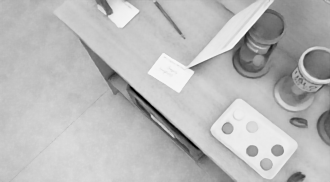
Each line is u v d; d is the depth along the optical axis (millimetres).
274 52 965
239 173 862
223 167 870
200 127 907
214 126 888
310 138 880
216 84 944
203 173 1644
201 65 965
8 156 1728
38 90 1838
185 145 1425
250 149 864
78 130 1752
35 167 1702
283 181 849
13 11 2015
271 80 938
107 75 1574
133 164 1678
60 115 1784
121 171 1670
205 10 1023
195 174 1645
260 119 895
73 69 1867
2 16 2008
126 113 1766
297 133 886
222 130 887
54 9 2002
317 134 883
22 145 1743
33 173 1692
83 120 1768
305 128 890
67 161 1702
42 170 1695
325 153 866
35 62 1895
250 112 905
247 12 849
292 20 841
